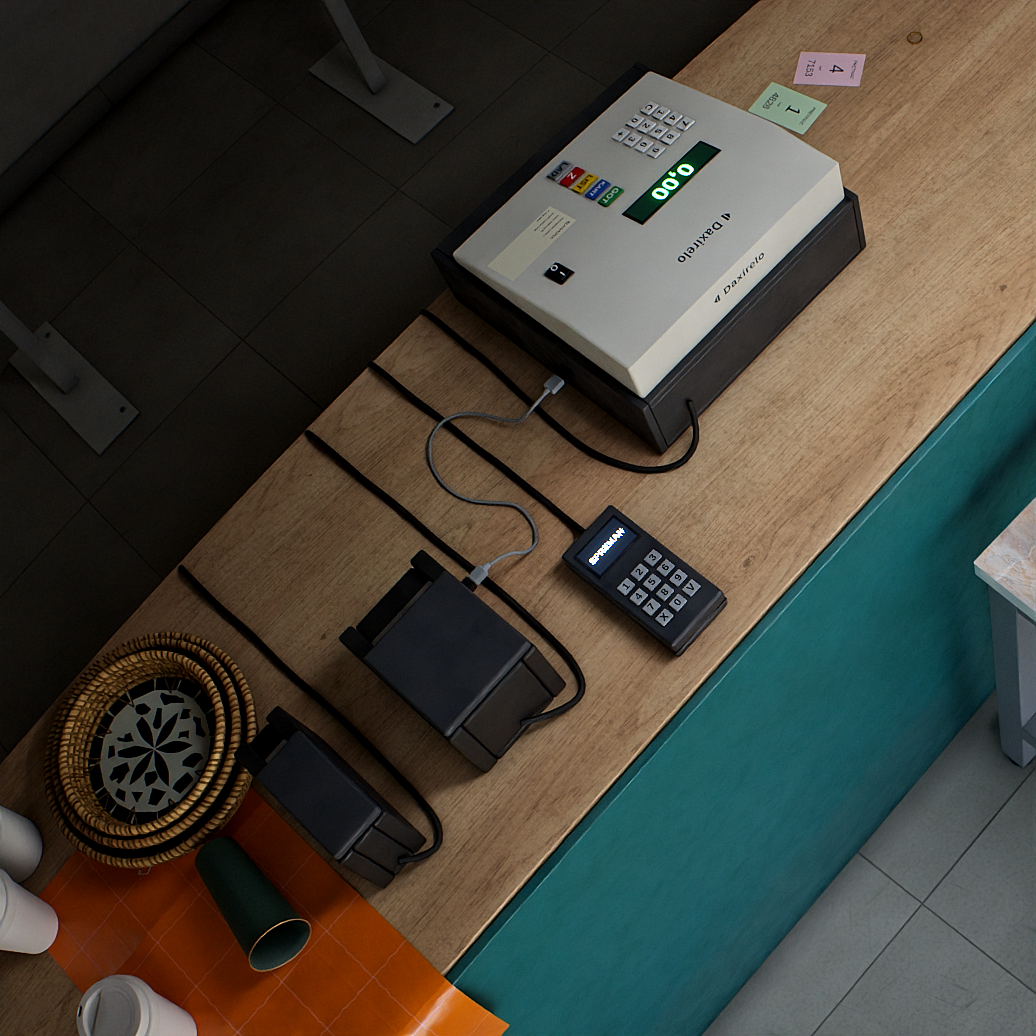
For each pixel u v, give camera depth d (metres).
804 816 2.103
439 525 1.656
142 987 1.368
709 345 1.604
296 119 3.073
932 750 2.445
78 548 2.731
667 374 1.590
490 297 1.639
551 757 1.554
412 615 1.481
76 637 2.664
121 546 2.726
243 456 2.777
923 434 1.662
